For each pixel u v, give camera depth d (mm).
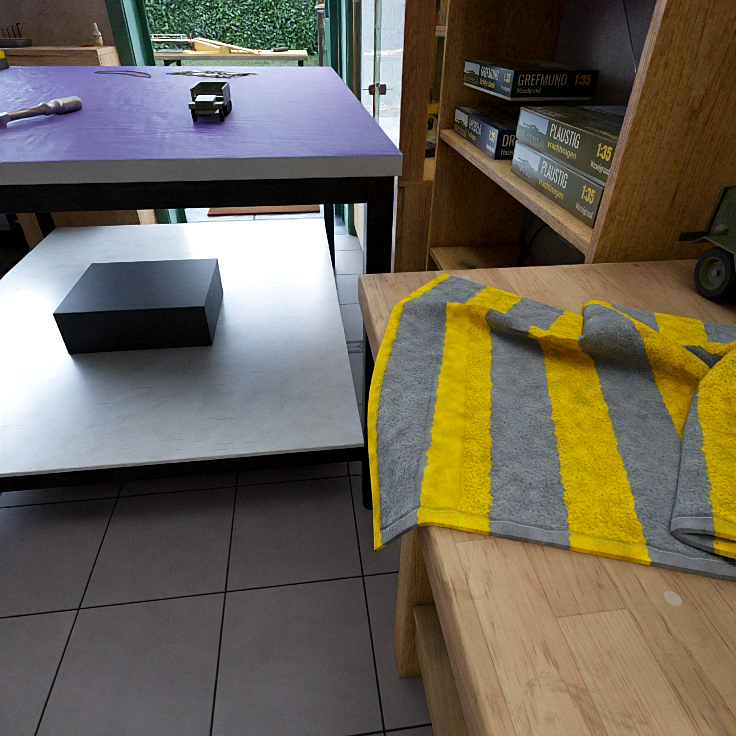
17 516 1248
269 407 1239
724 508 313
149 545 1185
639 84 584
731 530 300
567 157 816
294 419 1203
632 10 1049
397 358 475
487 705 241
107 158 739
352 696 928
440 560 306
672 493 345
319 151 793
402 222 1586
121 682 943
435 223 1556
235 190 789
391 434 400
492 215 1566
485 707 241
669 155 630
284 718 898
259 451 1114
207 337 1445
